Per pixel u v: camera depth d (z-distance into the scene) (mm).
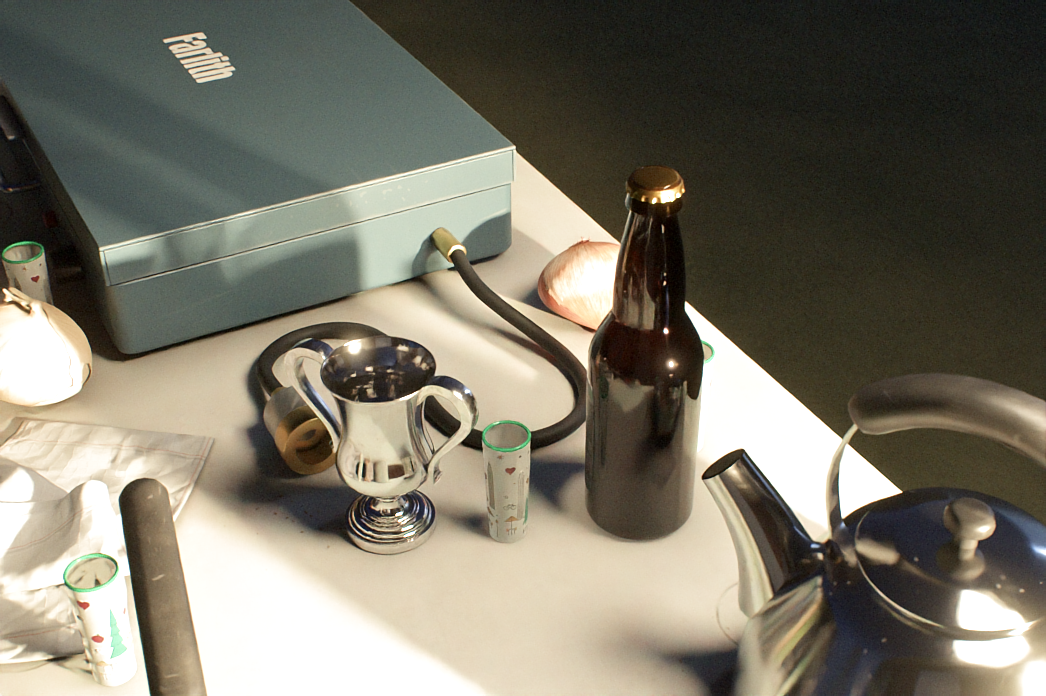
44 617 834
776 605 725
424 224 1089
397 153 1082
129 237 985
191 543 887
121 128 1116
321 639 823
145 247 989
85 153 1083
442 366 1035
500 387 1015
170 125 1120
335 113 1136
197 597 850
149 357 1045
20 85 1178
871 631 666
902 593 664
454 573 866
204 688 674
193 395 1008
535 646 818
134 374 1028
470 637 824
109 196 1030
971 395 633
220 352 1050
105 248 976
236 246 1022
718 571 867
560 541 888
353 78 1187
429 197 1078
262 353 1025
